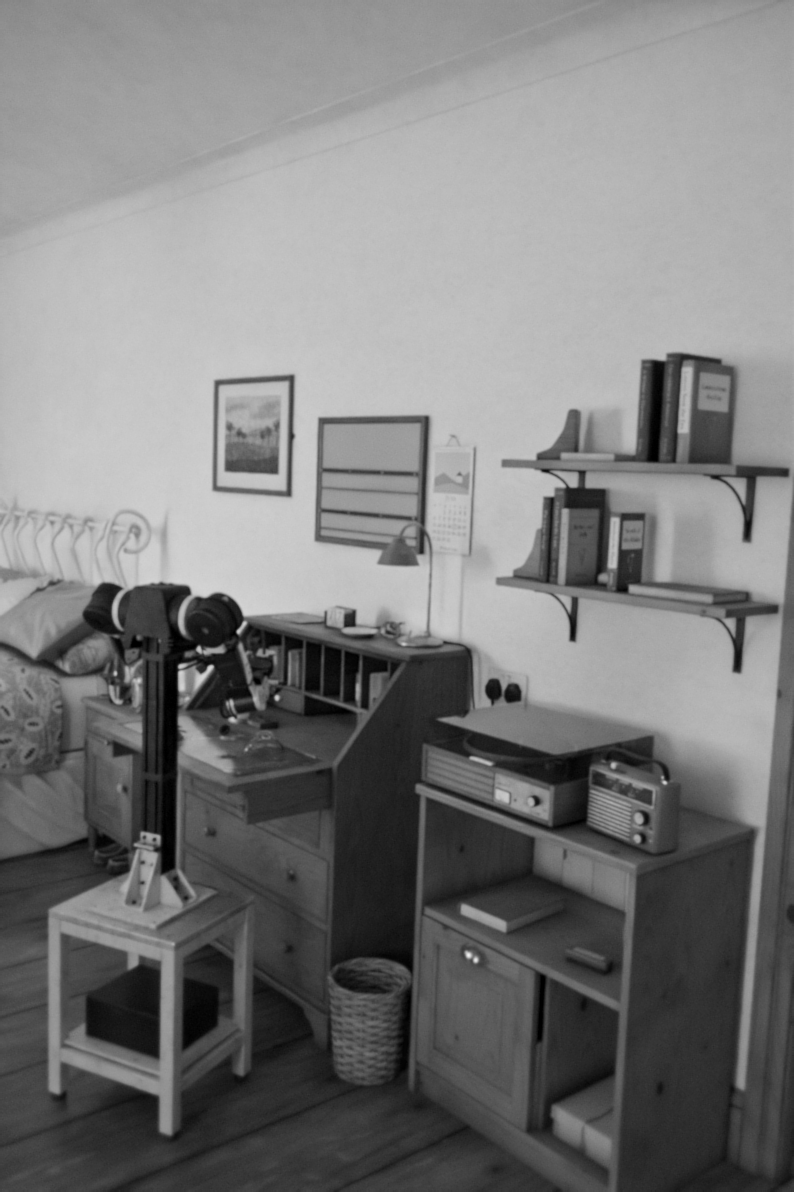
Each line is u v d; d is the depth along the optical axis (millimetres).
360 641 3112
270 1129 2559
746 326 2396
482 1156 2489
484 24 2700
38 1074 2750
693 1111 2396
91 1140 2492
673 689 2589
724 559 2466
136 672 2792
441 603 3196
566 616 2832
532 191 2851
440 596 3198
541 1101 2444
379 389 3366
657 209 2558
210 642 2490
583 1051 2513
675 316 2535
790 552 2318
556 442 2669
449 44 2836
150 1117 2588
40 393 5344
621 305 2651
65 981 2614
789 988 2382
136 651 2751
